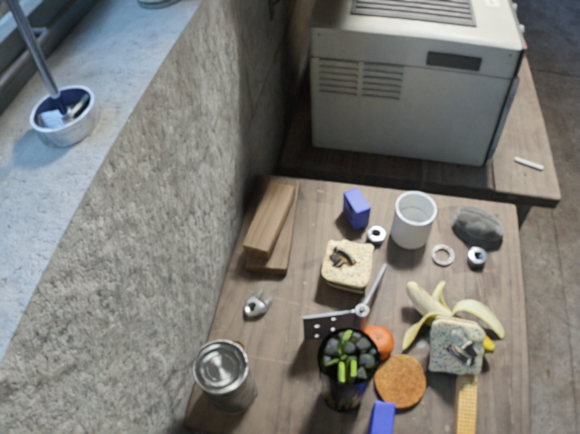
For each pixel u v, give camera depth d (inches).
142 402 20.24
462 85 33.36
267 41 35.20
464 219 31.36
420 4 33.20
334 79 35.52
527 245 70.98
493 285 29.54
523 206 40.80
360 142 40.22
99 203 15.34
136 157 17.57
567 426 53.44
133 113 16.85
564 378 57.41
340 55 33.75
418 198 31.29
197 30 21.59
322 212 34.11
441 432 24.18
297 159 41.81
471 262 30.35
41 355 12.76
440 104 35.21
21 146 16.04
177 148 21.36
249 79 31.72
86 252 14.85
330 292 30.16
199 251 26.10
